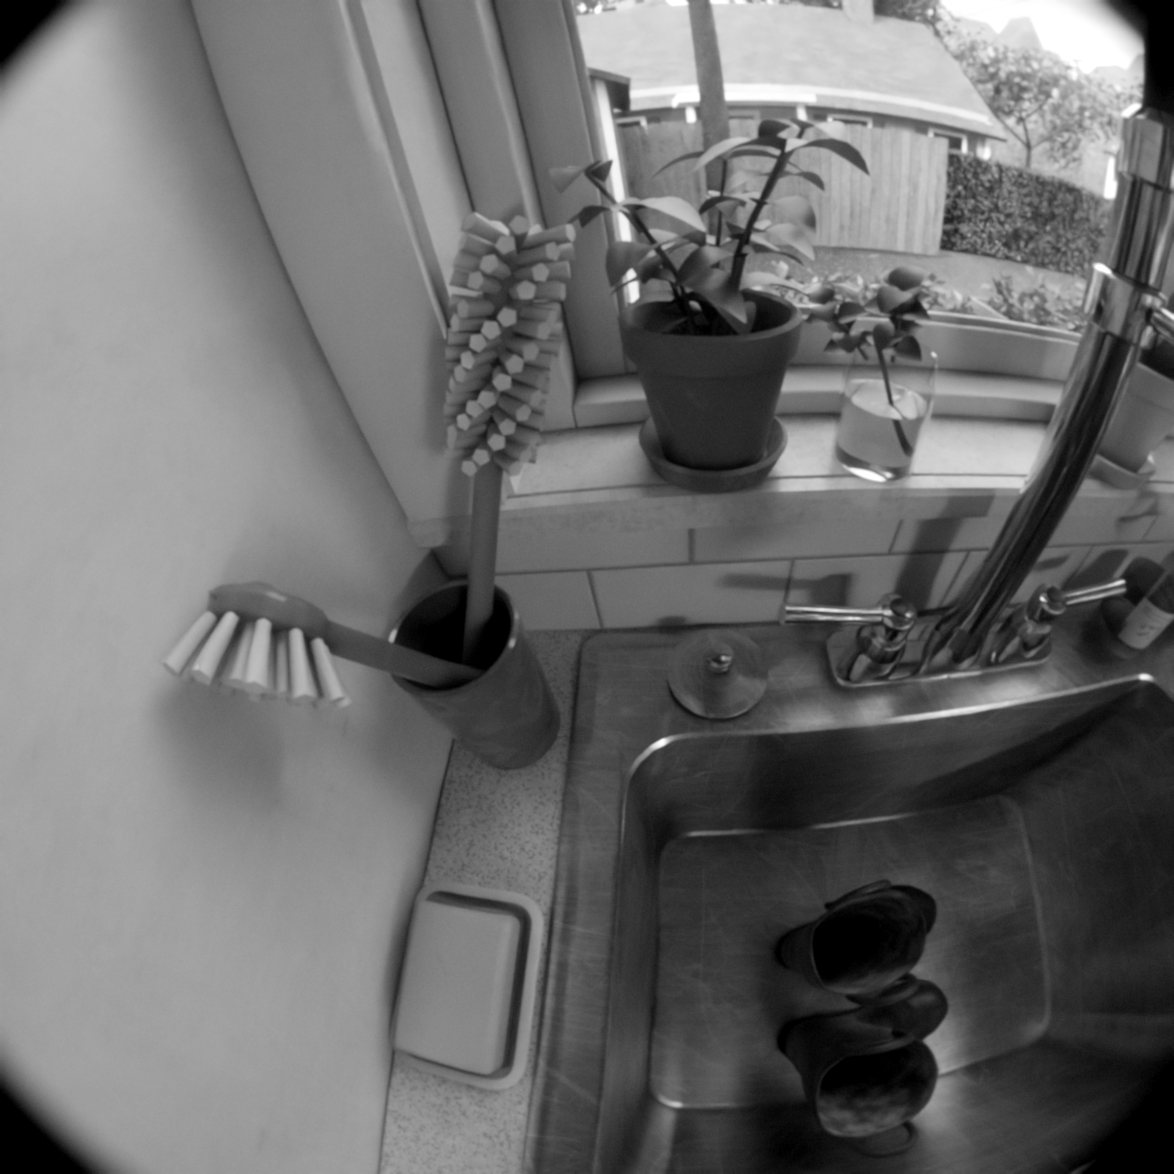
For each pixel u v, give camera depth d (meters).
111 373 0.106
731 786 0.410
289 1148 0.097
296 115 0.125
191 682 0.142
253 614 0.136
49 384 0.083
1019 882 0.374
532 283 0.176
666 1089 0.329
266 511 0.192
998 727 0.311
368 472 0.276
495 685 0.254
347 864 0.219
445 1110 0.172
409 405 0.250
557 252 0.159
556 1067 0.190
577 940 0.248
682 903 0.484
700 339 0.202
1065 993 0.235
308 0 0.083
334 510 0.243
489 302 0.175
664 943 0.454
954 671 0.301
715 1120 0.275
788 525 0.304
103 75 0.052
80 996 0.058
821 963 0.380
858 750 0.342
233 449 0.170
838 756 0.351
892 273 0.158
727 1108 0.298
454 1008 0.199
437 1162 0.144
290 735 0.197
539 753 0.335
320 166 0.147
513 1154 0.150
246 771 0.166
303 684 0.135
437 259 0.200
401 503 0.306
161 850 0.114
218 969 0.118
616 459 0.325
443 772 0.346
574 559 0.349
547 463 0.336
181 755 0.134
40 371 0.078
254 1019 0.123
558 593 0.381
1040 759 0.375
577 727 0.352
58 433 0.089
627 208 0.168
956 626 0.289
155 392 0.127
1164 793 0.208
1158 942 0.148
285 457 0.204
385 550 0.294
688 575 0.351
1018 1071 0.187
